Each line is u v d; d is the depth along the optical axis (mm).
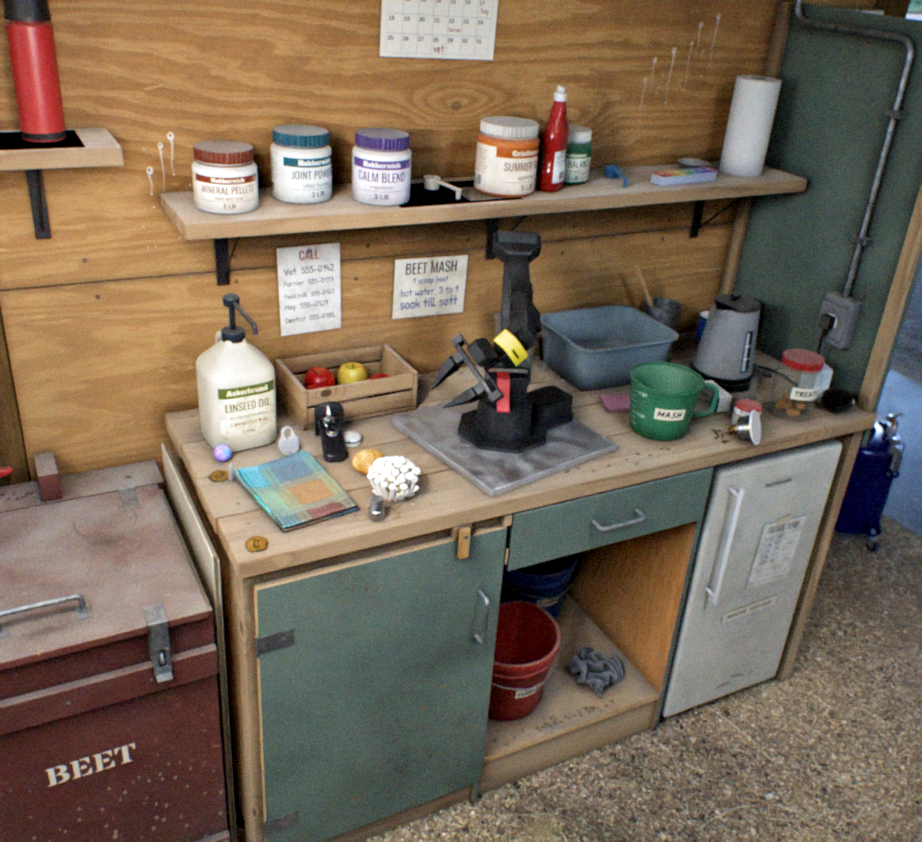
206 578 1831
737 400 2395
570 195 2129
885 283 2293
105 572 1802
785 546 2464
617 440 2161
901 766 2534
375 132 1931
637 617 2551
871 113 2252
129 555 1853
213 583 1767
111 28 1750
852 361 2419
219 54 1857
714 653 2540
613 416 2269
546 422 2155
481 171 2070
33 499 2004
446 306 2360
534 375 2452
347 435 2054
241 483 1878
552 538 2017
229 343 1934
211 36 1836
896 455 3279
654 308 2570
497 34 2108
